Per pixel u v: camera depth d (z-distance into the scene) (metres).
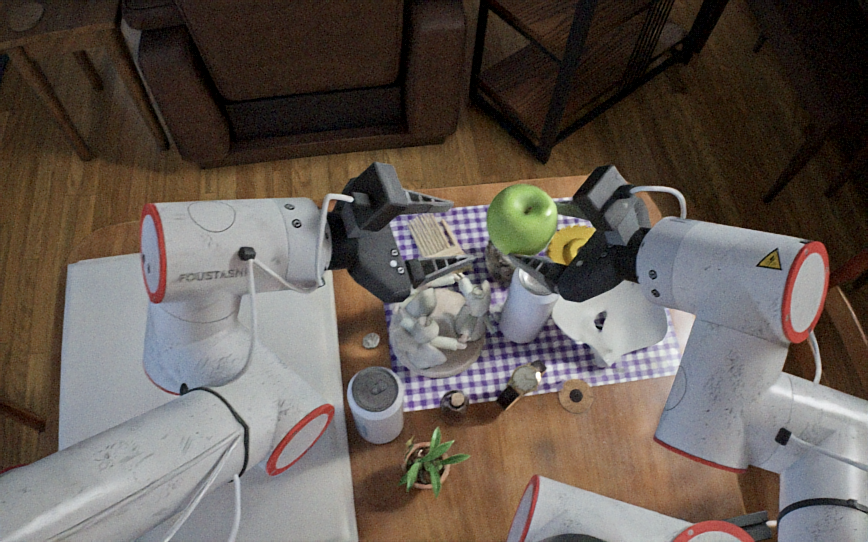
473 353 0.938
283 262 0.522
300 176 1.978
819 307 0.474
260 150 1.939
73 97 2.115
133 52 2.205
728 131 2.099
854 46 1.651
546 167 2.009
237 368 0.530
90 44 1.574
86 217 1.907
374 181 0.527
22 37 1.466
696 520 0.851
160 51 1.495
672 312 0.986
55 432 0.885
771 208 1.970
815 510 0.410
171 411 0.453
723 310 0.469
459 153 2.024
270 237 0.512
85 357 0.910
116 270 0.971
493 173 1.995
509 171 1.999
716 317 0.472
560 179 1.086
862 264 0.927
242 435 0.470
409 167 1.998
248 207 0.516
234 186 1.959
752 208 1.967
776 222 1.948
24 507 0.331
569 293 0.598
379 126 1.977
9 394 1.661
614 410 0.919
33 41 1.481
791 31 1.658
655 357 0.953
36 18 1.481
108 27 1.496
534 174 1.997
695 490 0.869
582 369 0.944
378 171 0.525
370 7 1.371
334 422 0.881
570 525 0.592
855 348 0.965
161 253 0.463
